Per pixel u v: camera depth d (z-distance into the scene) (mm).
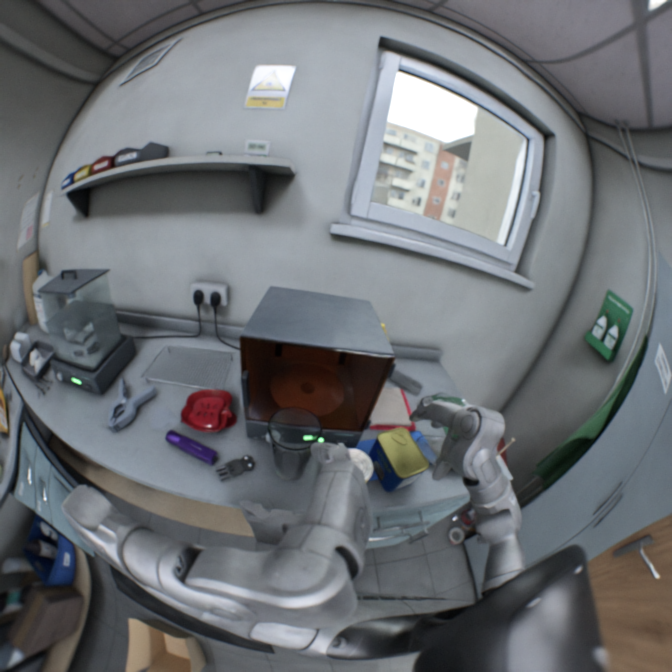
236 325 864
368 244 749
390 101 552
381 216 769
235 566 80
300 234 717
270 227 697
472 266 772
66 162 326
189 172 571
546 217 704
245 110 492
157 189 577
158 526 712
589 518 203
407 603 123
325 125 546
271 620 53
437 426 450
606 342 600
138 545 63
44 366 383
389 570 772
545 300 911
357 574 99
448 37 261
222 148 549
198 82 392
